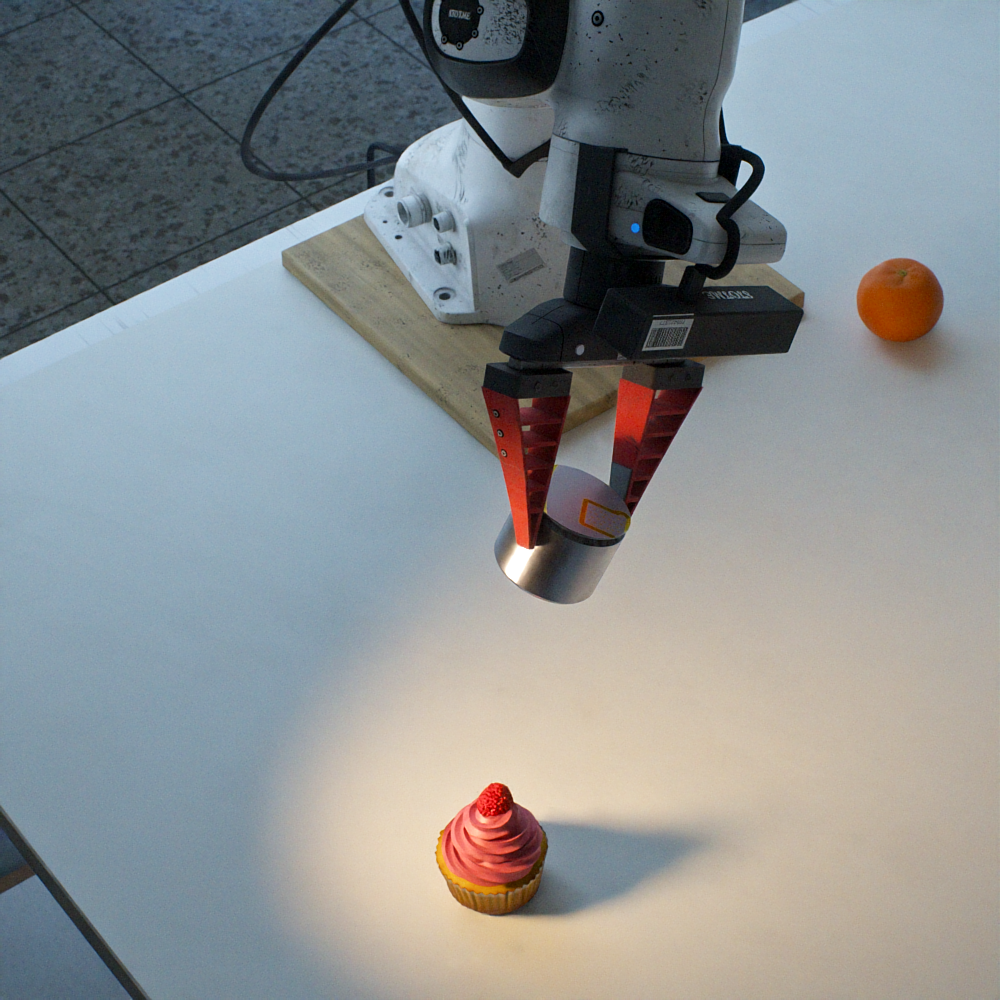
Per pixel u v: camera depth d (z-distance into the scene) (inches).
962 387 67.21
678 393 51.73
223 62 128.69
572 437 65.93
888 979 52.91
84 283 115.14
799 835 55.93
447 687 59.46
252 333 69.33
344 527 63.55
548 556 49.90
